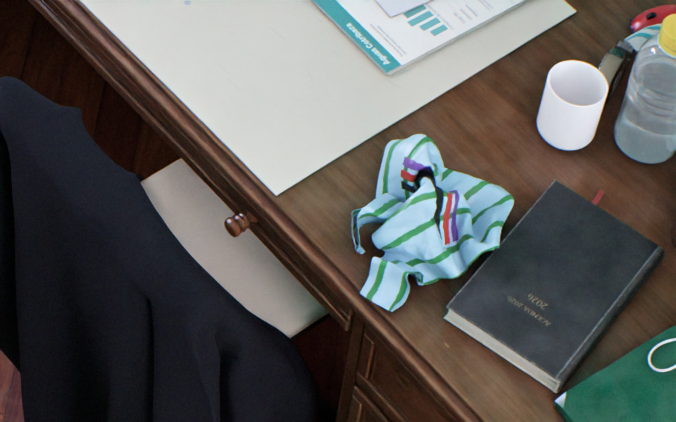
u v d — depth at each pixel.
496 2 2.336
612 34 2.316
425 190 2.074
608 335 2.069
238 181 2.213
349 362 2.246
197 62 2.296
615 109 2.248
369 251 2.138
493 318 2.051
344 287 2.125
